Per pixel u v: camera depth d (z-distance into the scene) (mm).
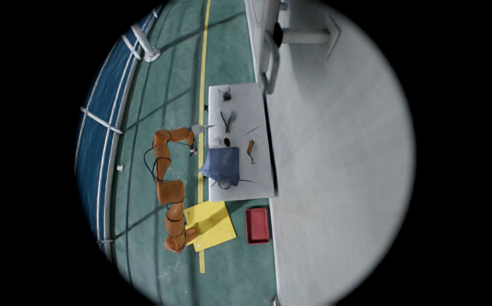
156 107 2030
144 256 1511
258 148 1186
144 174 1772
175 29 2516
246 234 1565
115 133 1861
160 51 2354
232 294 1399
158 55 2309
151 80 2175
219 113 1281
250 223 1592
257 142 1200
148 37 2504
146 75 2211
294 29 303
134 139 1906
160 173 630
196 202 1669
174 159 1814
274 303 1287
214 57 2251
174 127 1933
